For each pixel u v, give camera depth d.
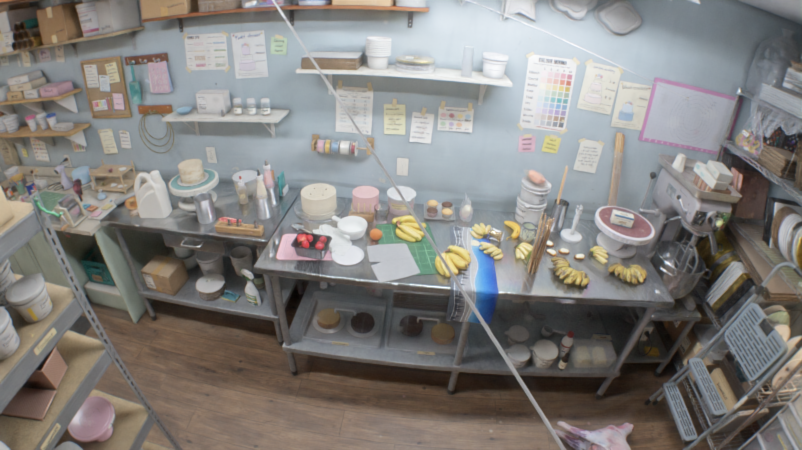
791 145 1.643
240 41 2.074
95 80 2.236
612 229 1.958
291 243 1.896
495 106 2.157
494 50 1.990
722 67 1.818
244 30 2.040
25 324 0.927
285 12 1.974
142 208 2.117
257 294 2.421
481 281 1.837
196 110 2.283
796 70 1.408
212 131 2.403
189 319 2.691
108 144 2.517
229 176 2.574
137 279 2.414
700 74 1.868
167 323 2.631
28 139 2.558
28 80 2.084
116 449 1.276
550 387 2.354
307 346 2.224
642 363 2.486
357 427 2.097
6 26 1.746
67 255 2.426
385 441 2.029
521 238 2.126
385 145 2.355
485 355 2.223
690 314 2.055
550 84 2.046
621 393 2.280
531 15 1.820
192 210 2.236
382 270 1.868
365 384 2.358
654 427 2.035
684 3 1.679
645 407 2.169
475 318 1.863
